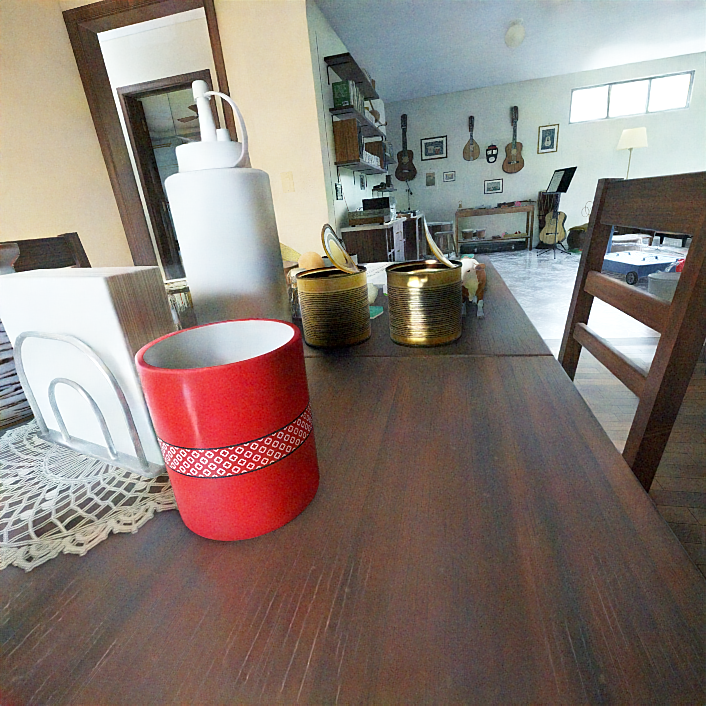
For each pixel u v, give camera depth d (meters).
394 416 0.300
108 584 0.181
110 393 0.254
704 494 1.194
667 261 3.641
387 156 5.292
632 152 6.035
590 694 0.125
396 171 6.690
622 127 5.952
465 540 0.186
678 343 0.523
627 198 0.694
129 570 0.187
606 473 0.220
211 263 0.292
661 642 0.137
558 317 2.964
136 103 3.810
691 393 1.754
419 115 6.477
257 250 0.299
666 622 0.143
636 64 5.657
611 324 2.707
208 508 0.189
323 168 2.356
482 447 0.253
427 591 0.163
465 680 0.132
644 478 0.602
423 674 0.135
